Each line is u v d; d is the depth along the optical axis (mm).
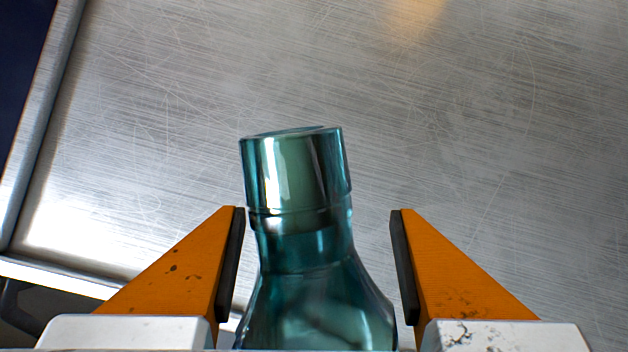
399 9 319
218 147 307
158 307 74
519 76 319
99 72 307
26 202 299
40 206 299
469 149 314
